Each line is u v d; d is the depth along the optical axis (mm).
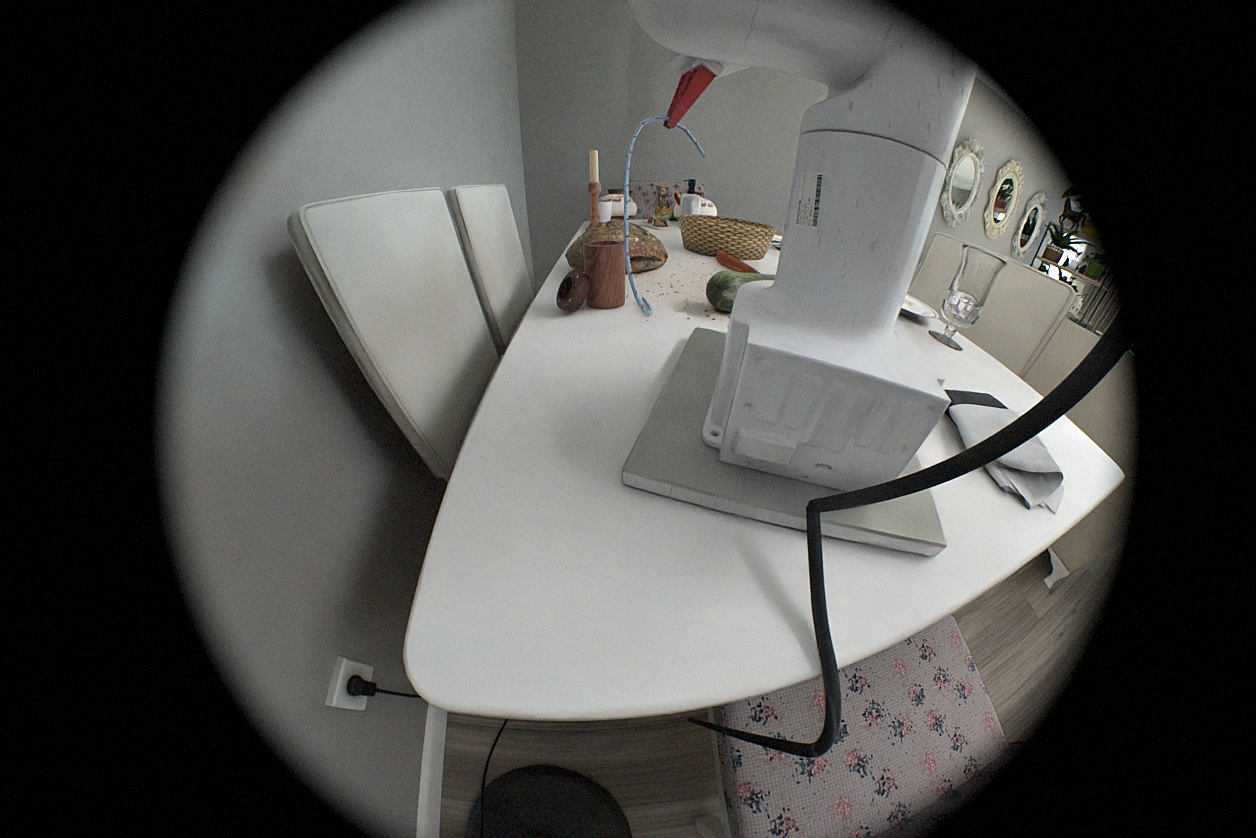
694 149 1591
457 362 623
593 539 156
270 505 257
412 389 457
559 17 850
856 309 131
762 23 61
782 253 153
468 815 354
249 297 216
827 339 137
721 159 1643
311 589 299
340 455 411
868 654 107
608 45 999
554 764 478
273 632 214
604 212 1034
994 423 193
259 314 236
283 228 244
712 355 269
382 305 379
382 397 411
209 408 176
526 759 478
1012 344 483
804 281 141
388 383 401
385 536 512
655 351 301
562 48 981
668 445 186
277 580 244
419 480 672
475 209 716
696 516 168
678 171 1693
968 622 649
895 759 205
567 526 160
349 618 360
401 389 429
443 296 569
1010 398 292
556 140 1358
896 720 240
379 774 275
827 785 202
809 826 171
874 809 168
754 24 62
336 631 323
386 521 523
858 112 77
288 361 297
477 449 199
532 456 197
